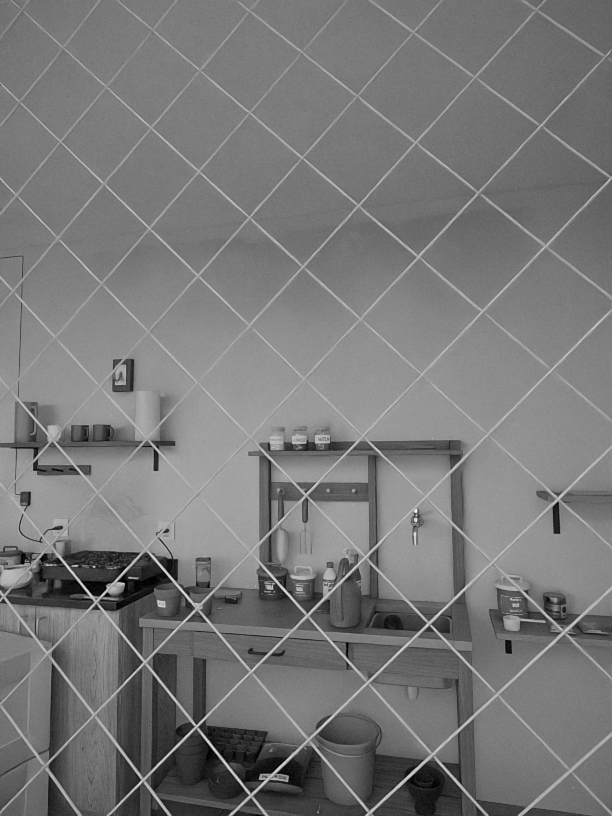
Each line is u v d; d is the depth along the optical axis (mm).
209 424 2549
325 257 2476
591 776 2070
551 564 2158
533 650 2151
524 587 2029
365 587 2323
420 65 1544
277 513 2439
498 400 2252
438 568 2258
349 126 1831
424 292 2358
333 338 2438
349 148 1965
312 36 1432
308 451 2230
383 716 2266
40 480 2743
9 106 1710
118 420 2664
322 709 2327
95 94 1656
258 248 2557
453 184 2239
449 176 2173
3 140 1895
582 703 2096
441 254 2353
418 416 2324
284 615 2039
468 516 2246
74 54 1489
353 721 2105
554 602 2051
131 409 2651
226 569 2476
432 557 2267
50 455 2740
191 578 2512
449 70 1565
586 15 1370
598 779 2064
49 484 2728
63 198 2332
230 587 2465
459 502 2213
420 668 1794
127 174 2135
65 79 1588
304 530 2333
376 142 1928
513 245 2284
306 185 2237
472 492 2249
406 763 2155
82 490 2682
